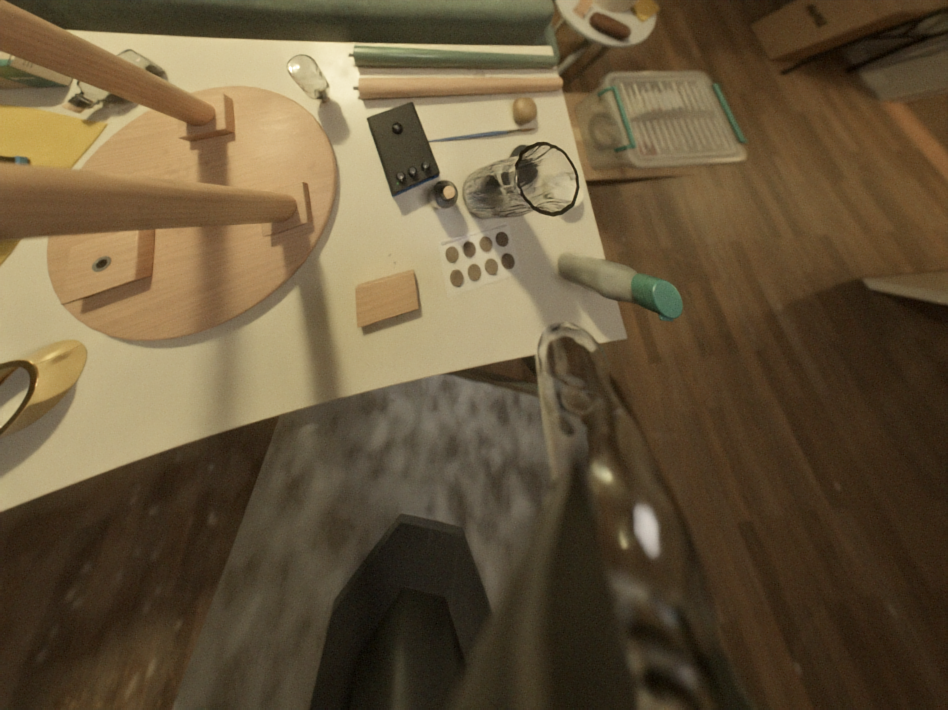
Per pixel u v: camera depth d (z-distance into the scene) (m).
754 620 0.911
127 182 0.145
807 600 0.948
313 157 0.377
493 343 0.357
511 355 0.356
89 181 0.130
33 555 0.749
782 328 1.199
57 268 0.304
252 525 0.312
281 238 0.340
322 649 0.298
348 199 0.387
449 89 0.443
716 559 0.933
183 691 0.284
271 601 0.301
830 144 1.576
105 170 0.337
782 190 1.431
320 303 0.342
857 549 1.010
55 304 0.312
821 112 1.647
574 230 0.424
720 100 0.792
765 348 1.161
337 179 0.393
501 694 0.054
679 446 1.003
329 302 0.344
